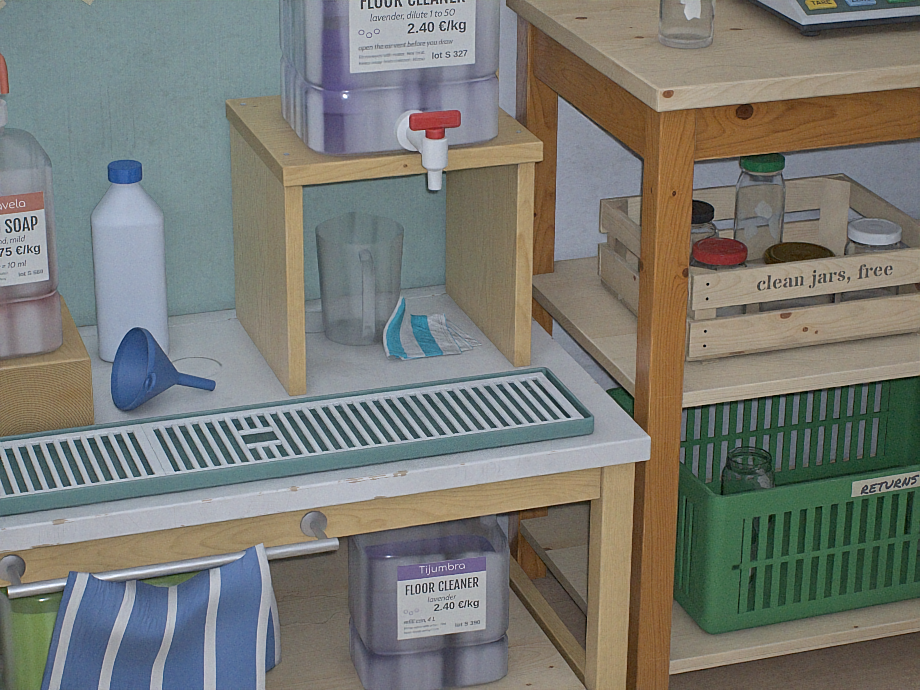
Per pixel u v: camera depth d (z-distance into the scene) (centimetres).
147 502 252.2
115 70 287.3
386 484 259.4
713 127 266.2
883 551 301.9
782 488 292.6
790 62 269.2
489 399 273.9
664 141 263.9
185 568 251.2
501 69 306.7
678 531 301.6
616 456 268.0
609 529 273.9
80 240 294.0
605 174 317.6
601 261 308.9
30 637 264.6
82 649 250.3
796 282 285.6
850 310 289.8
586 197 318.0
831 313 289.1
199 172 295.8
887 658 312.8
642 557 284.4
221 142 295.3
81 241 294.1
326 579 310.3
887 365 286.1
